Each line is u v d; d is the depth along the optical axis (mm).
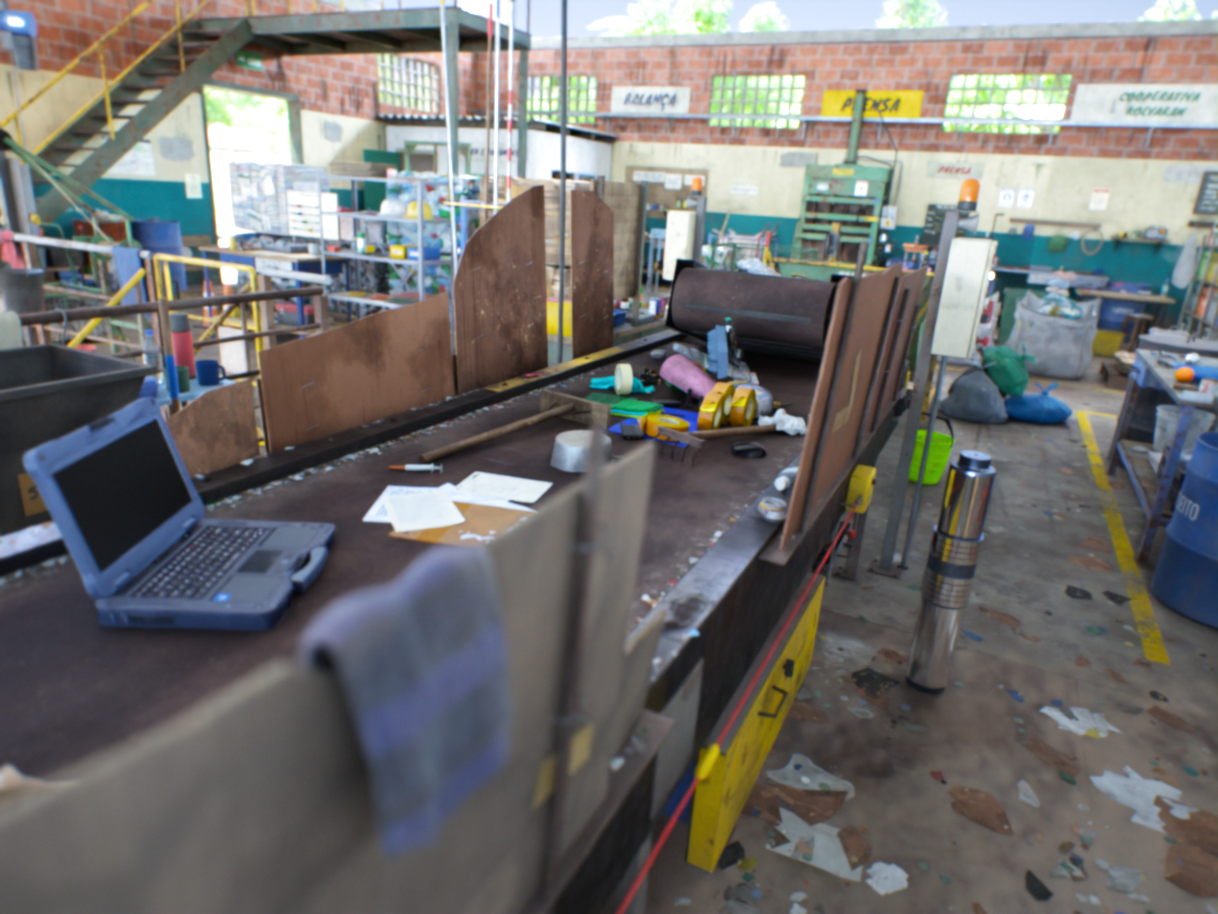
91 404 2370
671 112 13577
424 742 451
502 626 522
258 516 1669
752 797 2127
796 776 2219
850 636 2964
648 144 13906
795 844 1979
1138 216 11000
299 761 408
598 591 729
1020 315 8158
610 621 782
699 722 1412
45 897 300
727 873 1884
